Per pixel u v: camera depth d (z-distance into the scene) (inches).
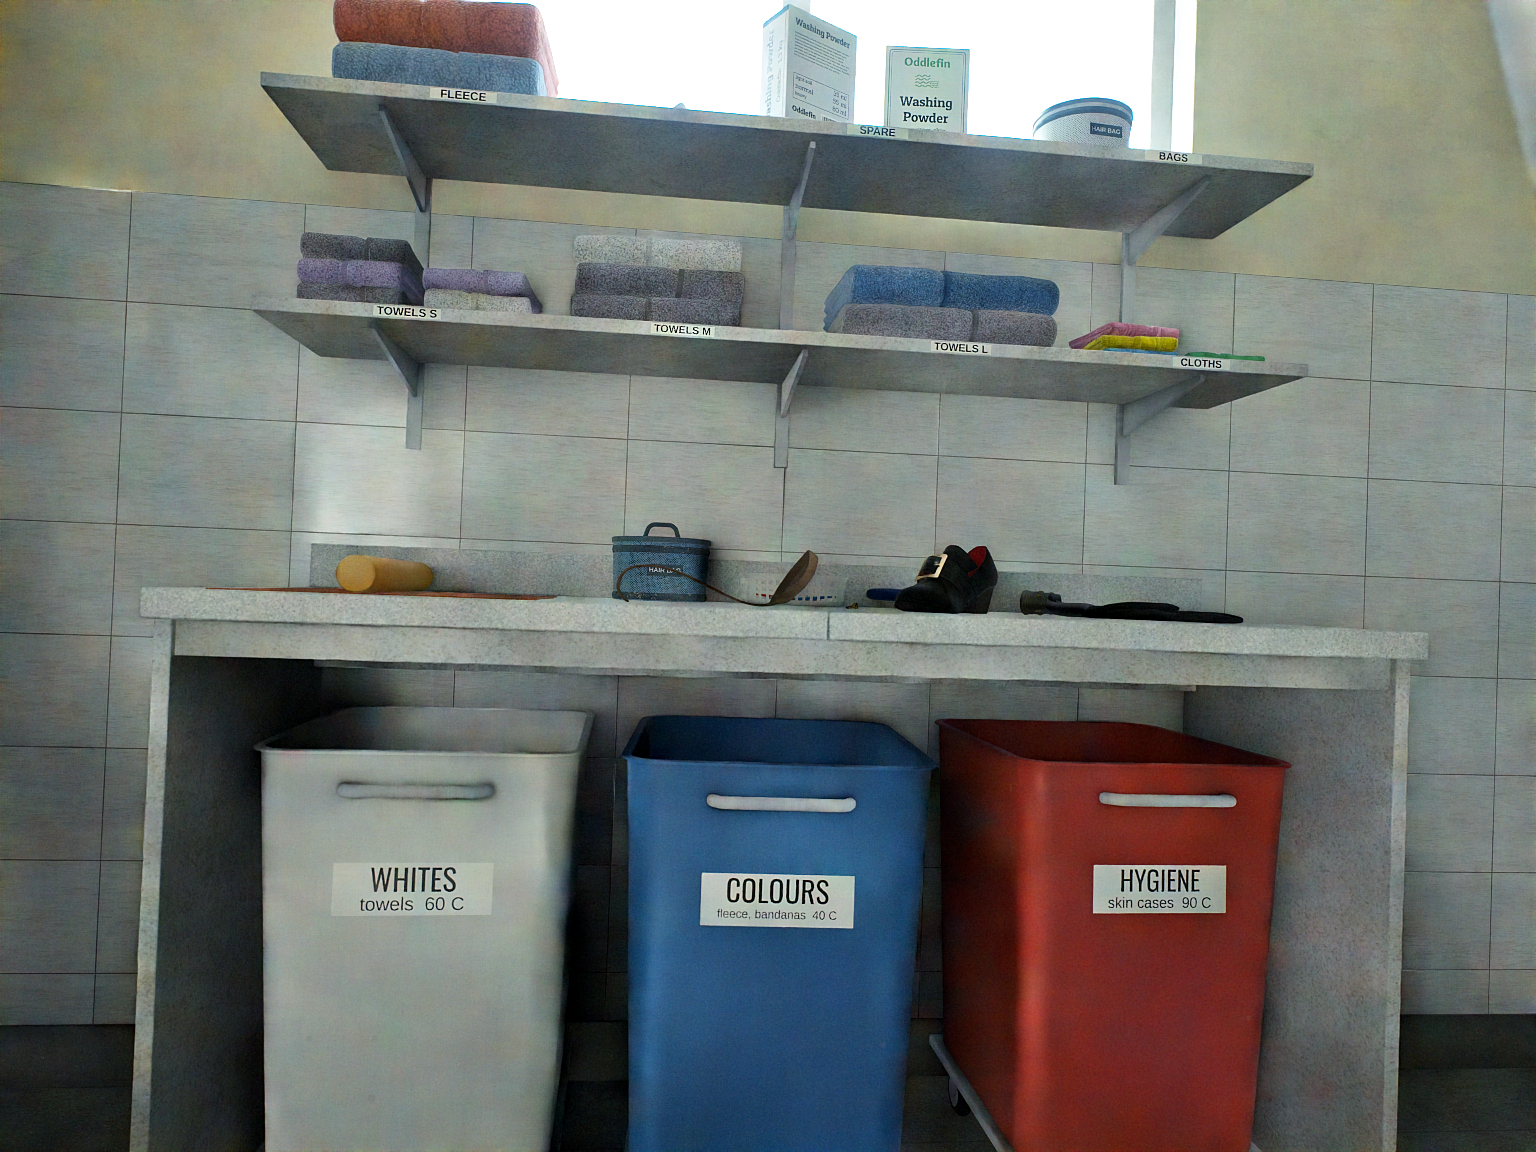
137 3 69.93
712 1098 50.81
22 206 69.01
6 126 68.95
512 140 64.66
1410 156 79.95
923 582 59.12
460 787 48.94
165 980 49.23
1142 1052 55.47
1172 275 77.75
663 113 61.05
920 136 62.72
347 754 49.72
